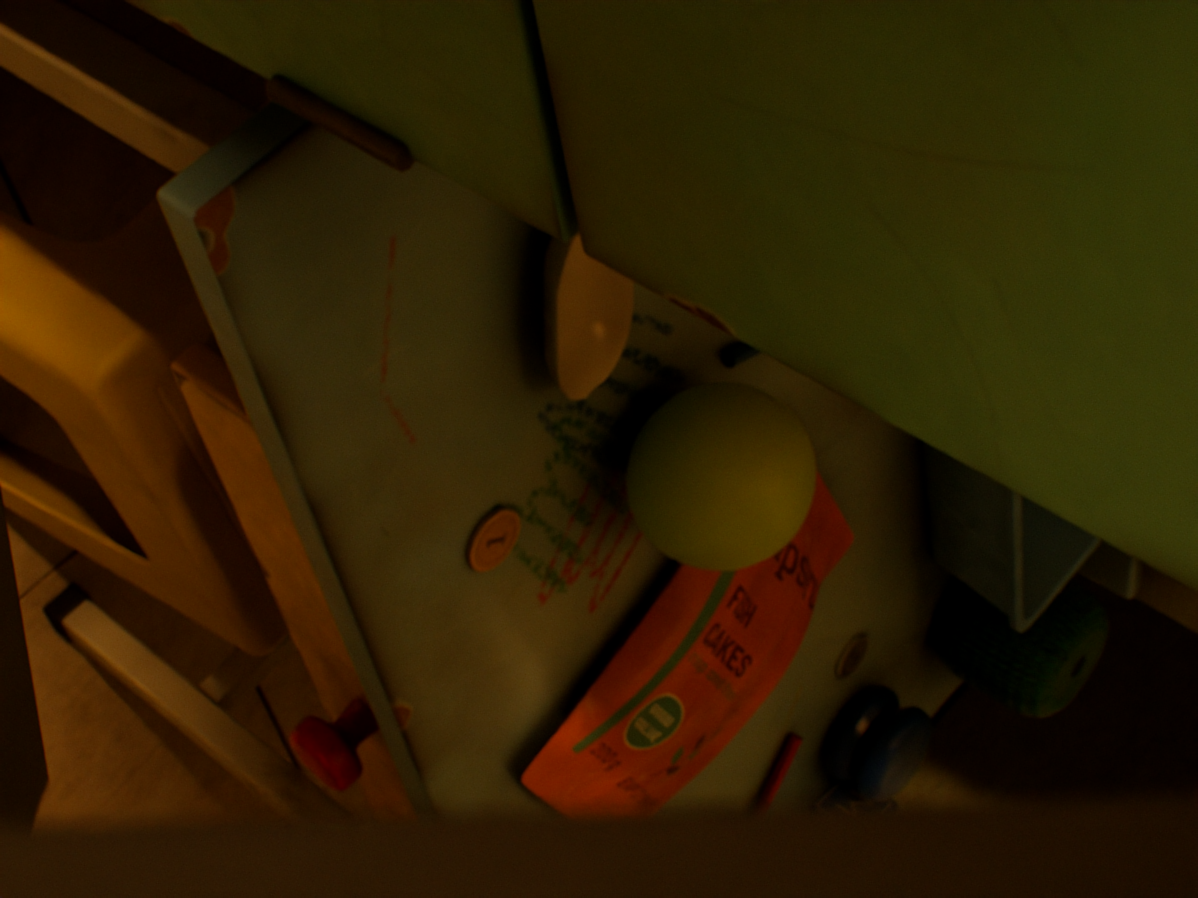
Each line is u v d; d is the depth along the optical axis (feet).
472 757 2.505
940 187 1.082
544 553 2.408
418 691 2.337
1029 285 1.084
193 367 2.239
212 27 1.595
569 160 1.340
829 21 1.055
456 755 2.472
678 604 2.628
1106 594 7.616
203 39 1.623
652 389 2.420
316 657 2.642
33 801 0.327
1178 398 1.059
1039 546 3.340
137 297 2.756
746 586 2.678
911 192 1.103
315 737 2.573
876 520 3.115
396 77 1.434
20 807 0.320
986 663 3.417
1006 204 1.053
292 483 2.011
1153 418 1.085
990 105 1.010
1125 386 1.083
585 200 1.360
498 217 2.034
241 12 1.541
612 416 2.380
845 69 1.072
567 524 2.417
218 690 3.864
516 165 1.396
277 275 1.826
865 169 1.118
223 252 1.760
